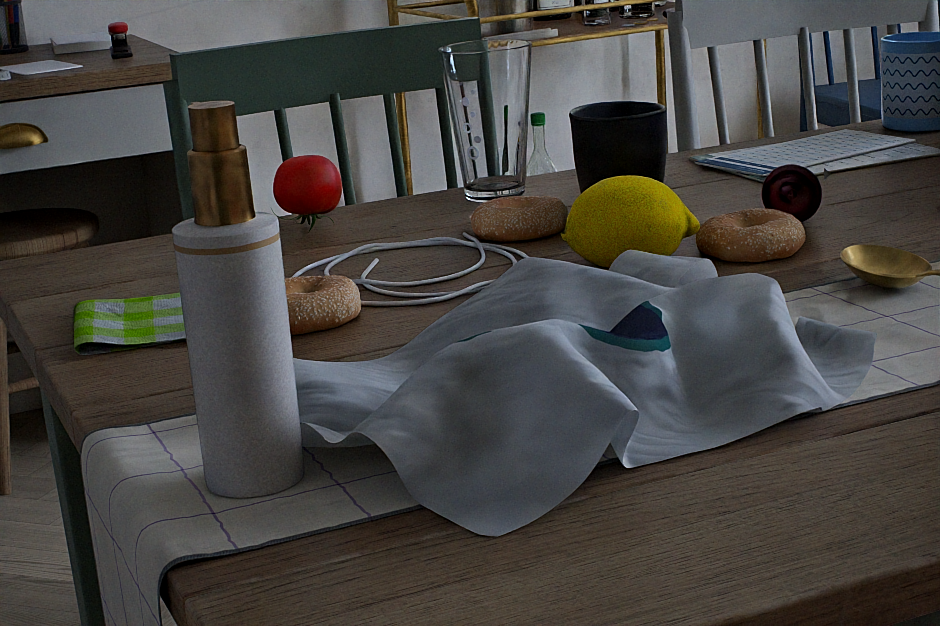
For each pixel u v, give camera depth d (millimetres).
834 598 703
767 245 1215
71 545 1409
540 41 3055
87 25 3191
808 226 1322
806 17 2090
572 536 772
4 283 1327
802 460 843
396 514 811
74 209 3052
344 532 795
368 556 766
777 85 3894
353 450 900
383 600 721
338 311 1127
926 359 981
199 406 840
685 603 698
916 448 848
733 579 716
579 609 699
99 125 2705
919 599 724
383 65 1834
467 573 741
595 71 3681
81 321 1158
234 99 1759
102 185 3227
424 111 3531
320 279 1175
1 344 2850
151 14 3237
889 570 715
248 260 809
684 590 709
